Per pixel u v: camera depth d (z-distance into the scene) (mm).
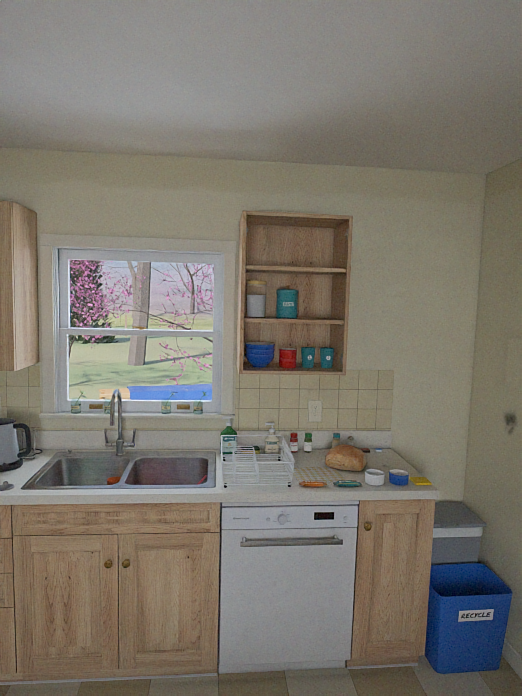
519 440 2360
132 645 2147
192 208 2563
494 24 1245
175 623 2157
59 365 2605
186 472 2534
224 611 2159
